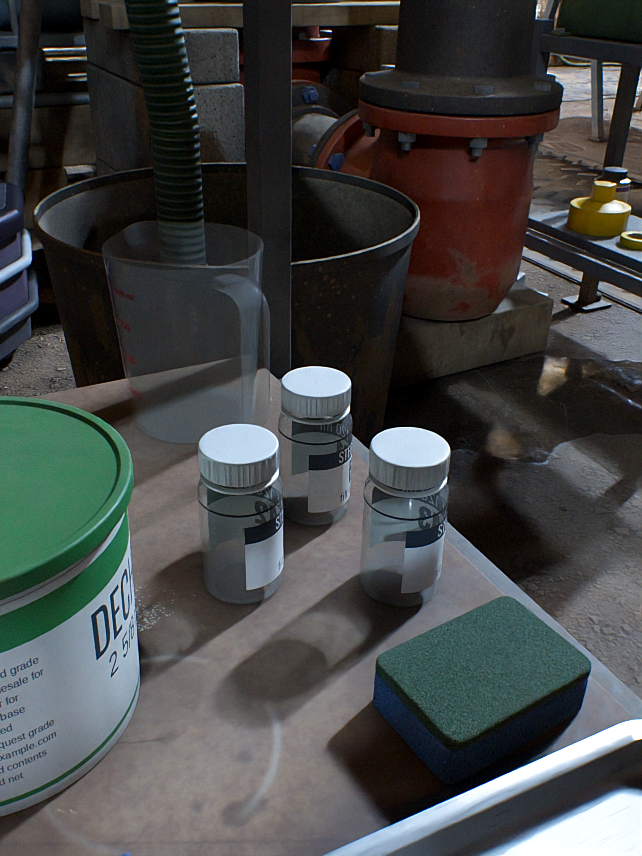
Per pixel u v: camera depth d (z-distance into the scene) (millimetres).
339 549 544
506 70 1148
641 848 362
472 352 1387
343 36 1765
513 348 1433
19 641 329
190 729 416
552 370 1415
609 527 1029
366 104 1202
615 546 996
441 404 1300
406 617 490
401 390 1339
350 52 1755
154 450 646
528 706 395
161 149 1056
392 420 1252
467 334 1363
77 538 329
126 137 1636
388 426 1236
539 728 412
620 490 1102
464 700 395
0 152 1932
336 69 1822
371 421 1113
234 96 1562
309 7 1594
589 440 1214
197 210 1105
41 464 378
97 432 404
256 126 683
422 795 387
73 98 1949
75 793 383
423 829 347
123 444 391
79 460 382
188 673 448
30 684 342
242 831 369
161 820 373
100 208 1198
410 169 1205
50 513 346
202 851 360
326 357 975
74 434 402
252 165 707
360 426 1088
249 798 383
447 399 1315
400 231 1141
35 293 1407
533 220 1477
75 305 974
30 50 1536
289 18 650
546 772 373
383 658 417
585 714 430
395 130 1164
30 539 330
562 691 408
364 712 428
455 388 1349
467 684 404
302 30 1721
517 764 402
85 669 364
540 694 399
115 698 395
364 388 1055
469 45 1121
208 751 405
